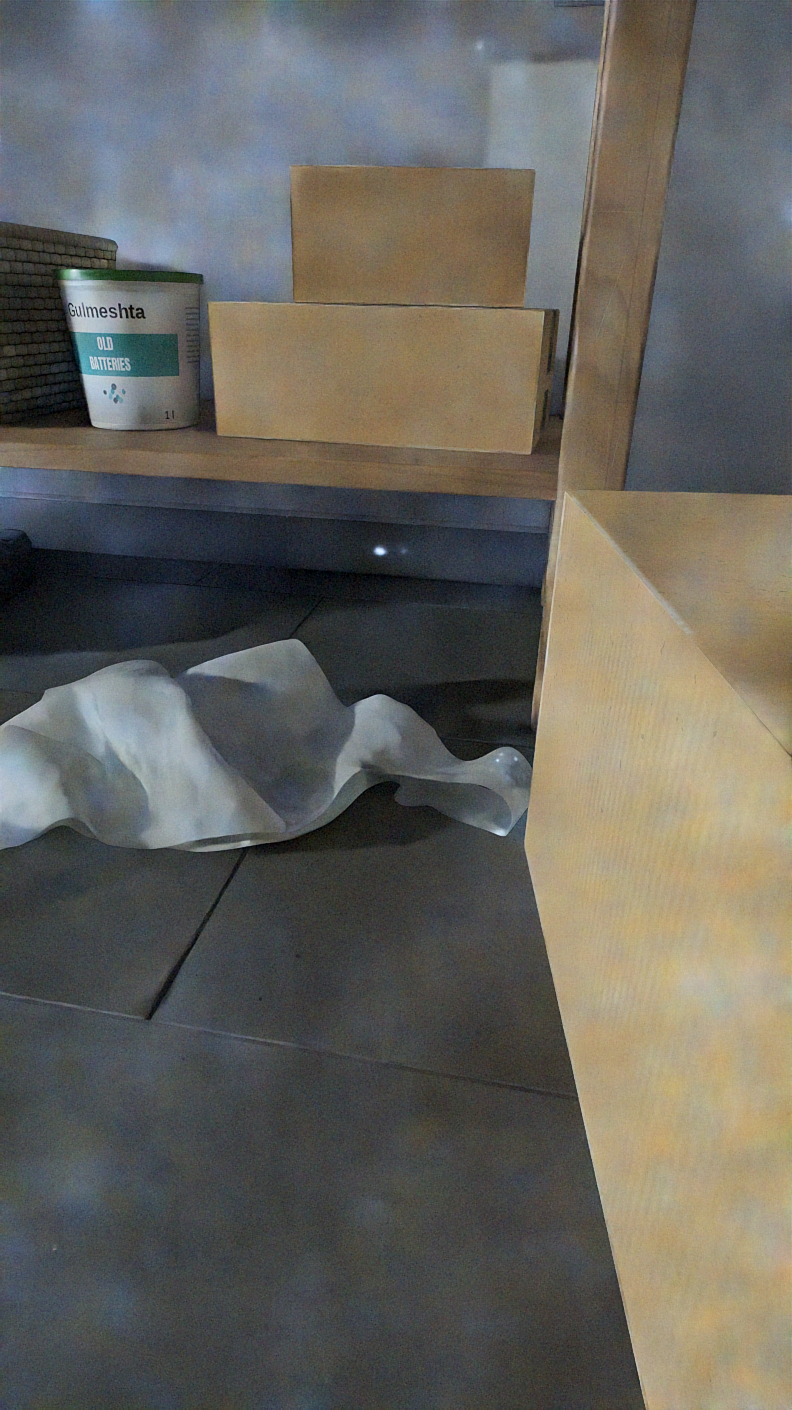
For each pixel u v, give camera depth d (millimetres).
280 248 851
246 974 397
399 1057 355
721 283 791
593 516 345
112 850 483
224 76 793
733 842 190
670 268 793
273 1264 278
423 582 964
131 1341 256
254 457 580
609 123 449
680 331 816
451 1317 264
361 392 612
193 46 786
